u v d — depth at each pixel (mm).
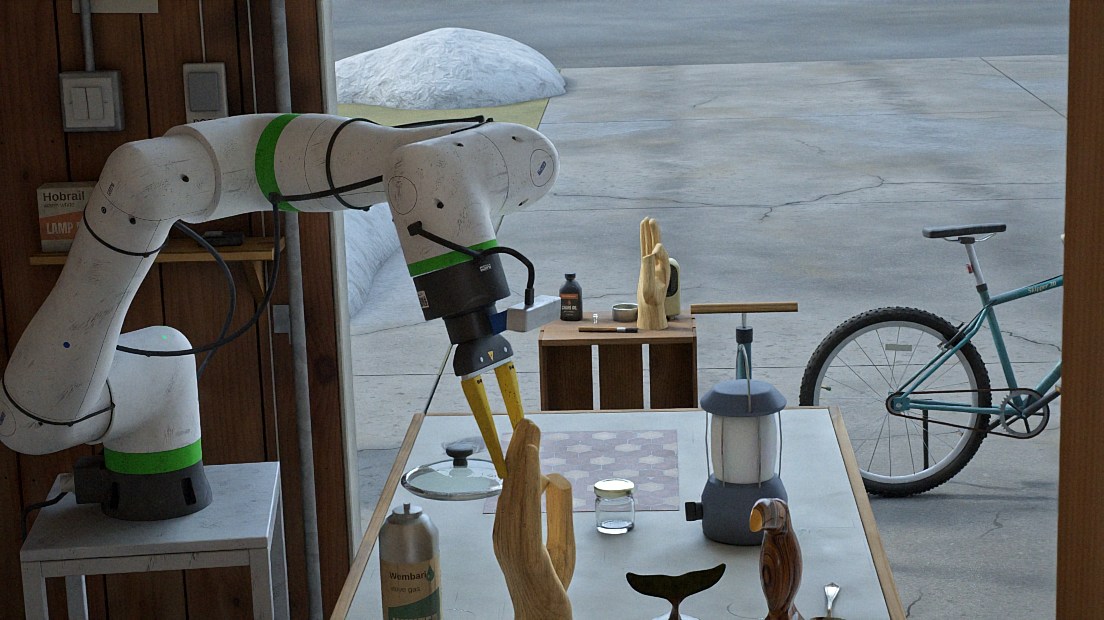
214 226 3647
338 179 2501
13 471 3769
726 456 2721
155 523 2846
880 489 5551
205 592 3804
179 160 2508
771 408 2696
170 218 2523
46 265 3551
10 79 3606
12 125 3625
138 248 2530
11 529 3795
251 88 3589
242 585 3798
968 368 5520
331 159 2500
